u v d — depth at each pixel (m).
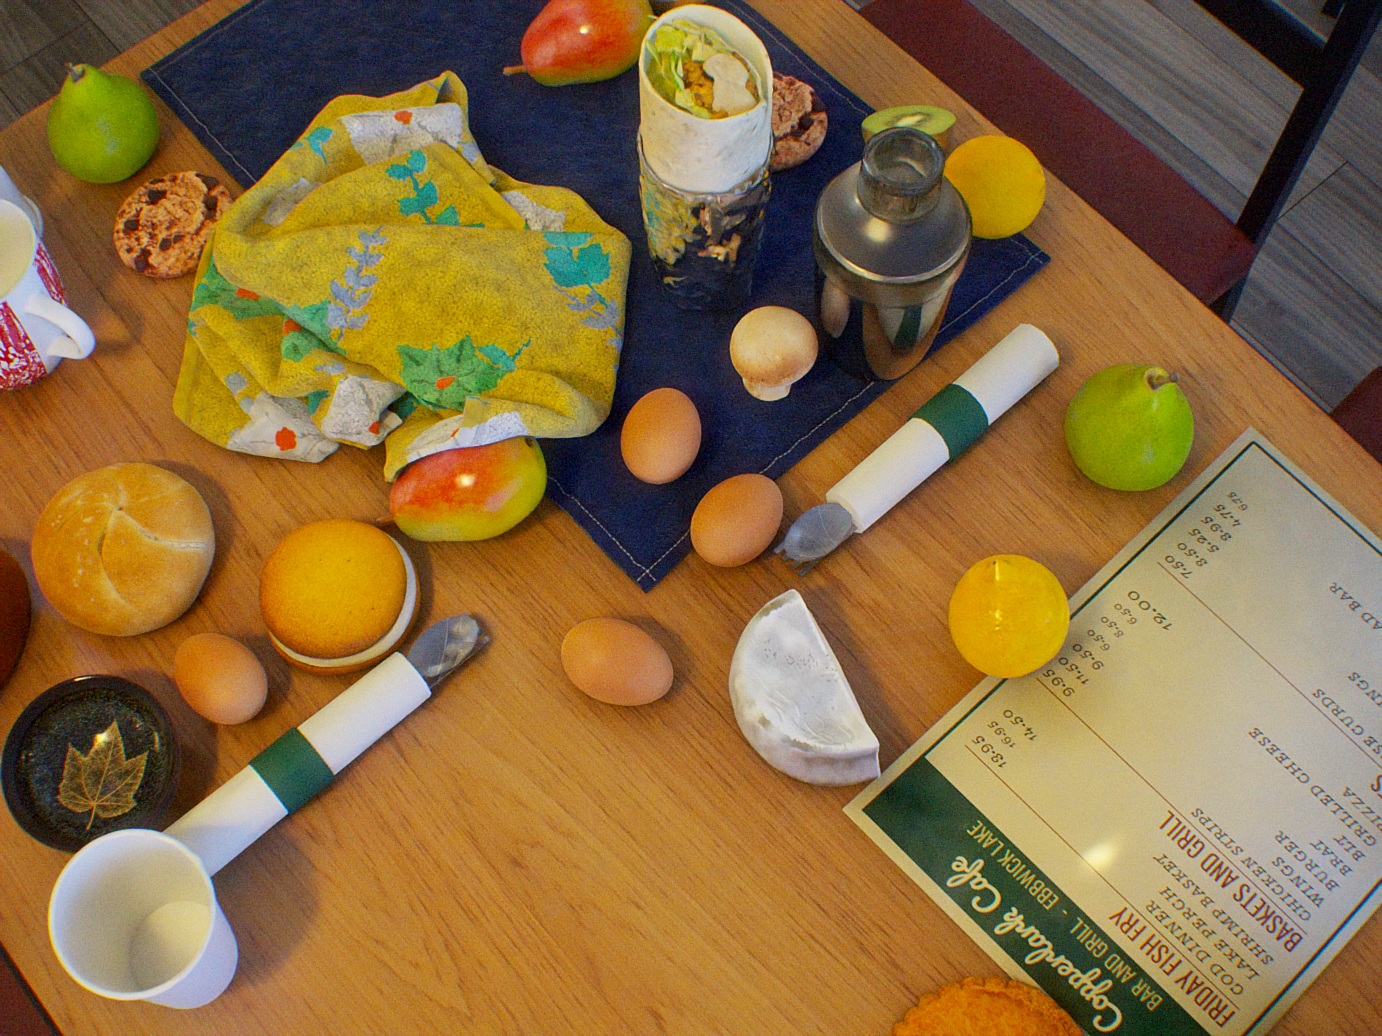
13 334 0.907
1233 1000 0.802
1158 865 0.834
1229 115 2.013
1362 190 1.964
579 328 0.951
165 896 0.814
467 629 0.878
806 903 0.830
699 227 0.881
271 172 0.946
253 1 1.095
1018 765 0.859
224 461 0.942
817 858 0.840
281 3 1.094
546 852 0.842
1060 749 0.862
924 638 0.894
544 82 1.039
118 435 0.950
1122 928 0.820
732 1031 0.802
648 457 0.895
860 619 0.898
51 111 0.998
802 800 0.854
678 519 0.920
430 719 0.873
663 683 0.855
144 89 1.067
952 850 0.839
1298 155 1.263
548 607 0.902
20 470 0.940
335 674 0.874
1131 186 1.376
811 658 0.850
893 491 0.906
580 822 0.849
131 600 0.861
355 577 0.866
